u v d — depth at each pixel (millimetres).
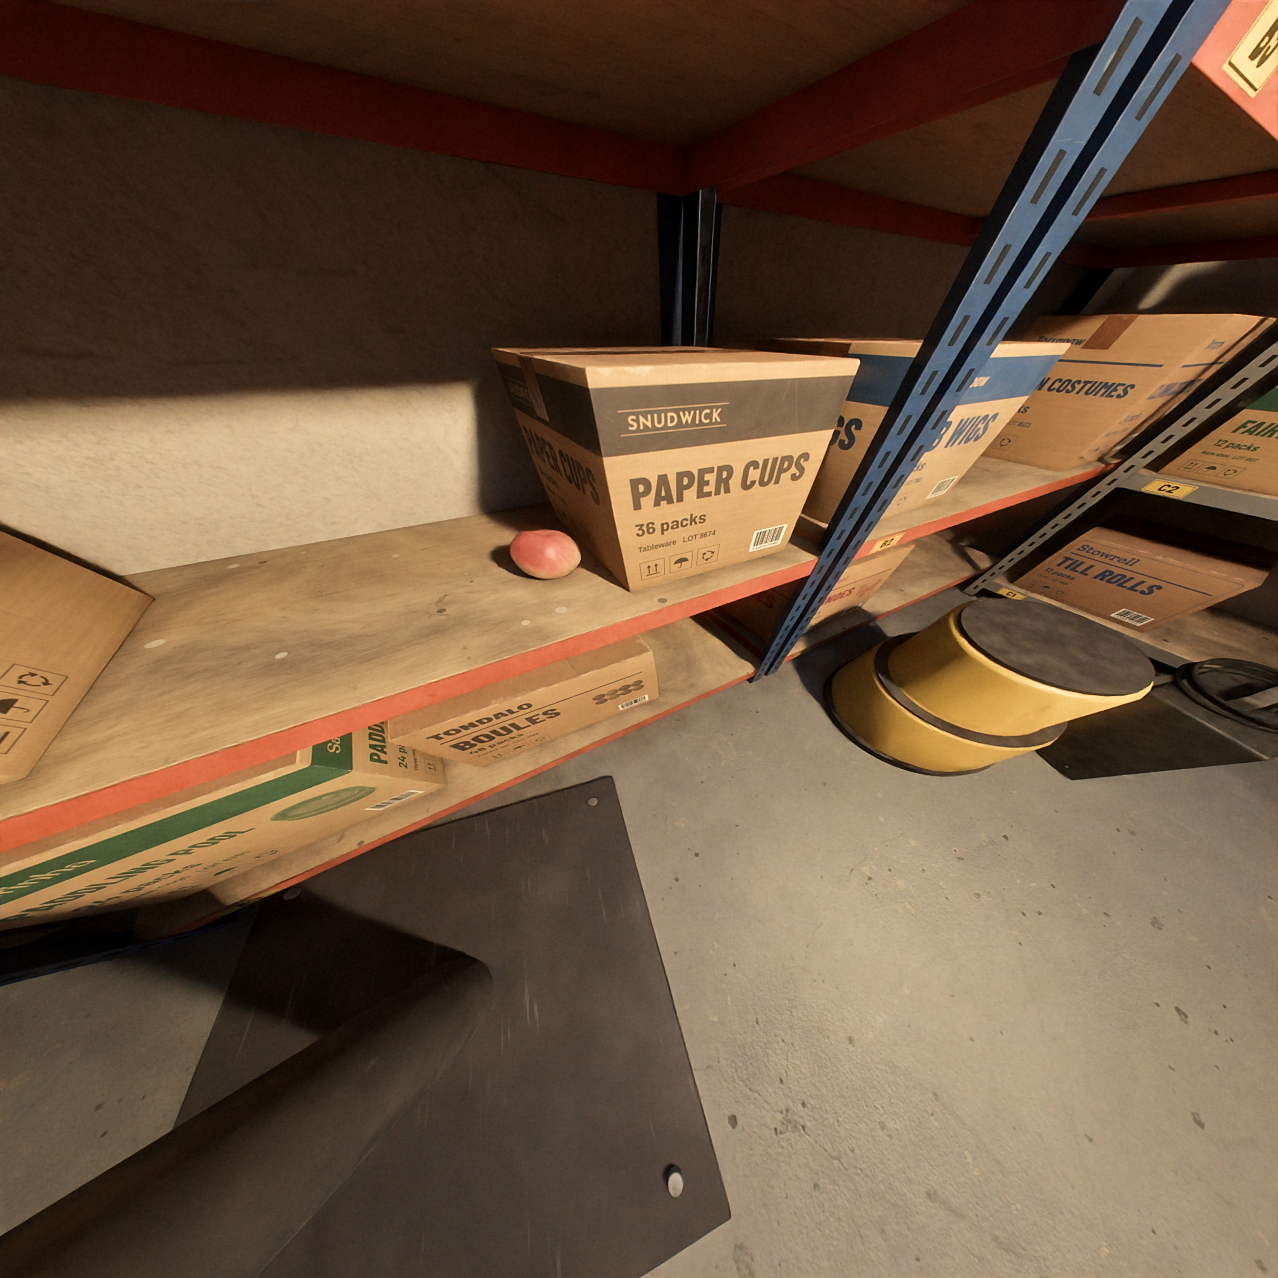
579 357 256
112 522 382
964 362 287
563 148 321
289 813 433
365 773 444
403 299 352
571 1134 389
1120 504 1075
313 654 321
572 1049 435
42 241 252
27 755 237
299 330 338
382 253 325
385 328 362
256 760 274
